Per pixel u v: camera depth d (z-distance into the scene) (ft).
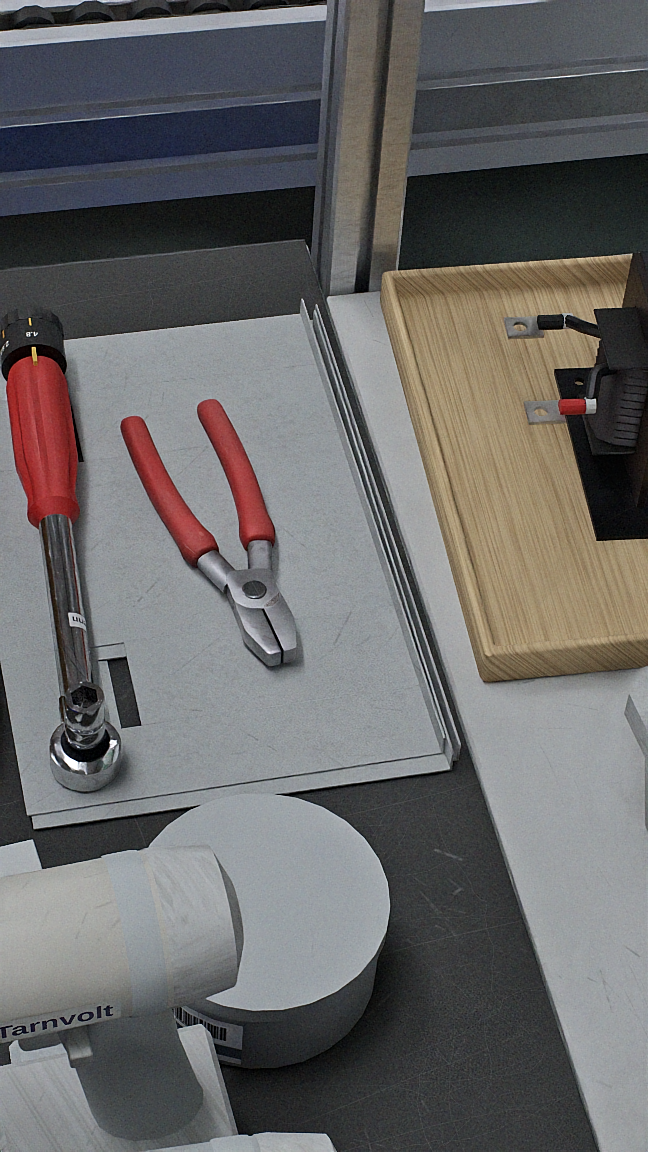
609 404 3.728
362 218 4.058
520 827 3.381
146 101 4.851
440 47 4.893
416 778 3.429
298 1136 2.347
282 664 3.544
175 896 2.497
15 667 3.511
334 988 2.986
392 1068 3.107
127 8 4.889
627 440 3.772
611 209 8.193
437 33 4.864
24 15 4.802
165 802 3.366
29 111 4.807
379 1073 3.101
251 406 3.912
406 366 3.919
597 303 4.123
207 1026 3.028
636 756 3.479
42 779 3.376
